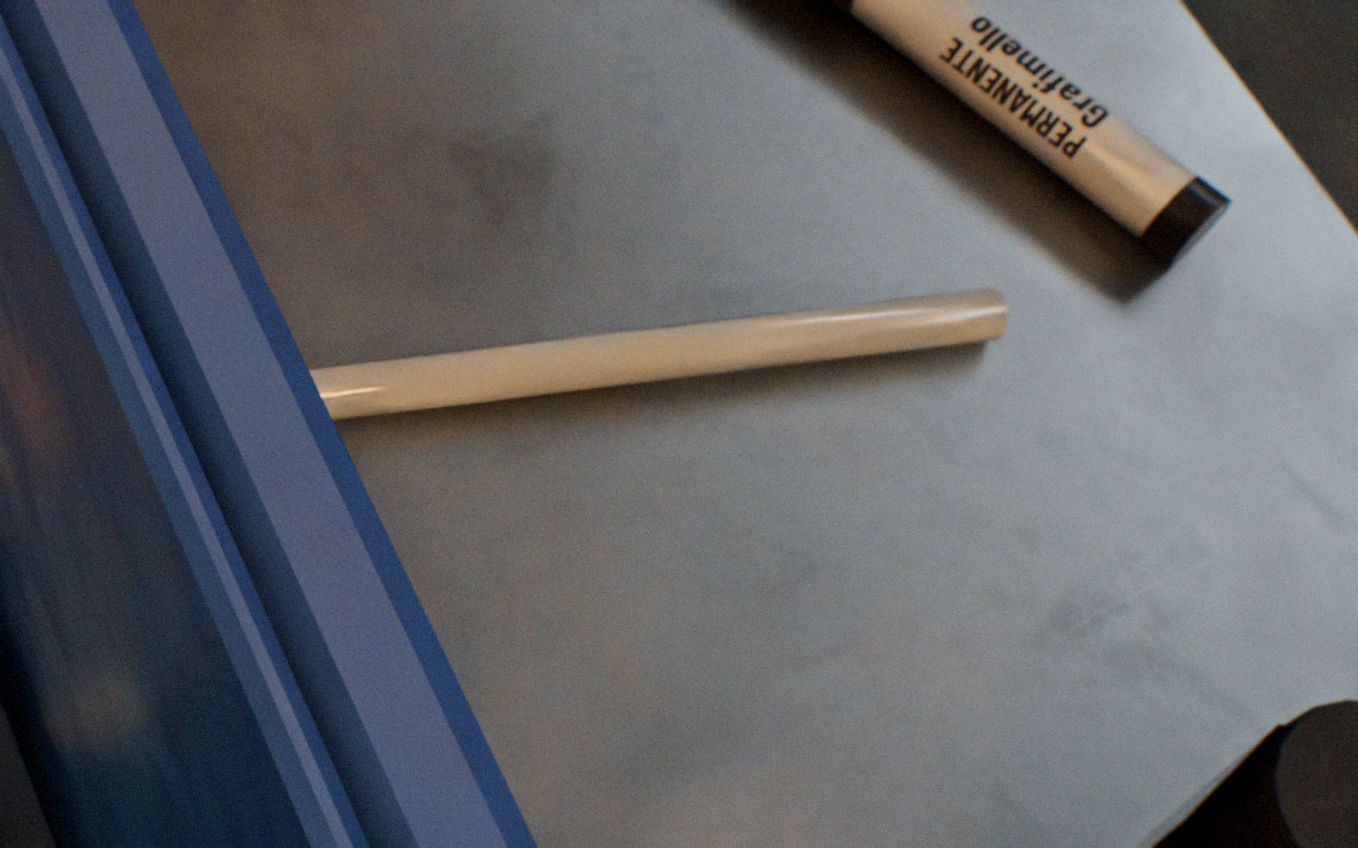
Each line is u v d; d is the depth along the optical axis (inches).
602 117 18.40
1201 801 13.06
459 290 17.55
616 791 15.57
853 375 17.26
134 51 7.53
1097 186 17.71
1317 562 16.58
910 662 16.11
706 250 17.79
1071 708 15.97
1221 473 16.93
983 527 16.65
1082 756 15.79
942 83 18.39
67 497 8.75
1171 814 14.56
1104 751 15.81
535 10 18.93
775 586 16.37
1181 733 15.89
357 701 6.40
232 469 6.79
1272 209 18.13
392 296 17.50
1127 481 16.87
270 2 18.90
